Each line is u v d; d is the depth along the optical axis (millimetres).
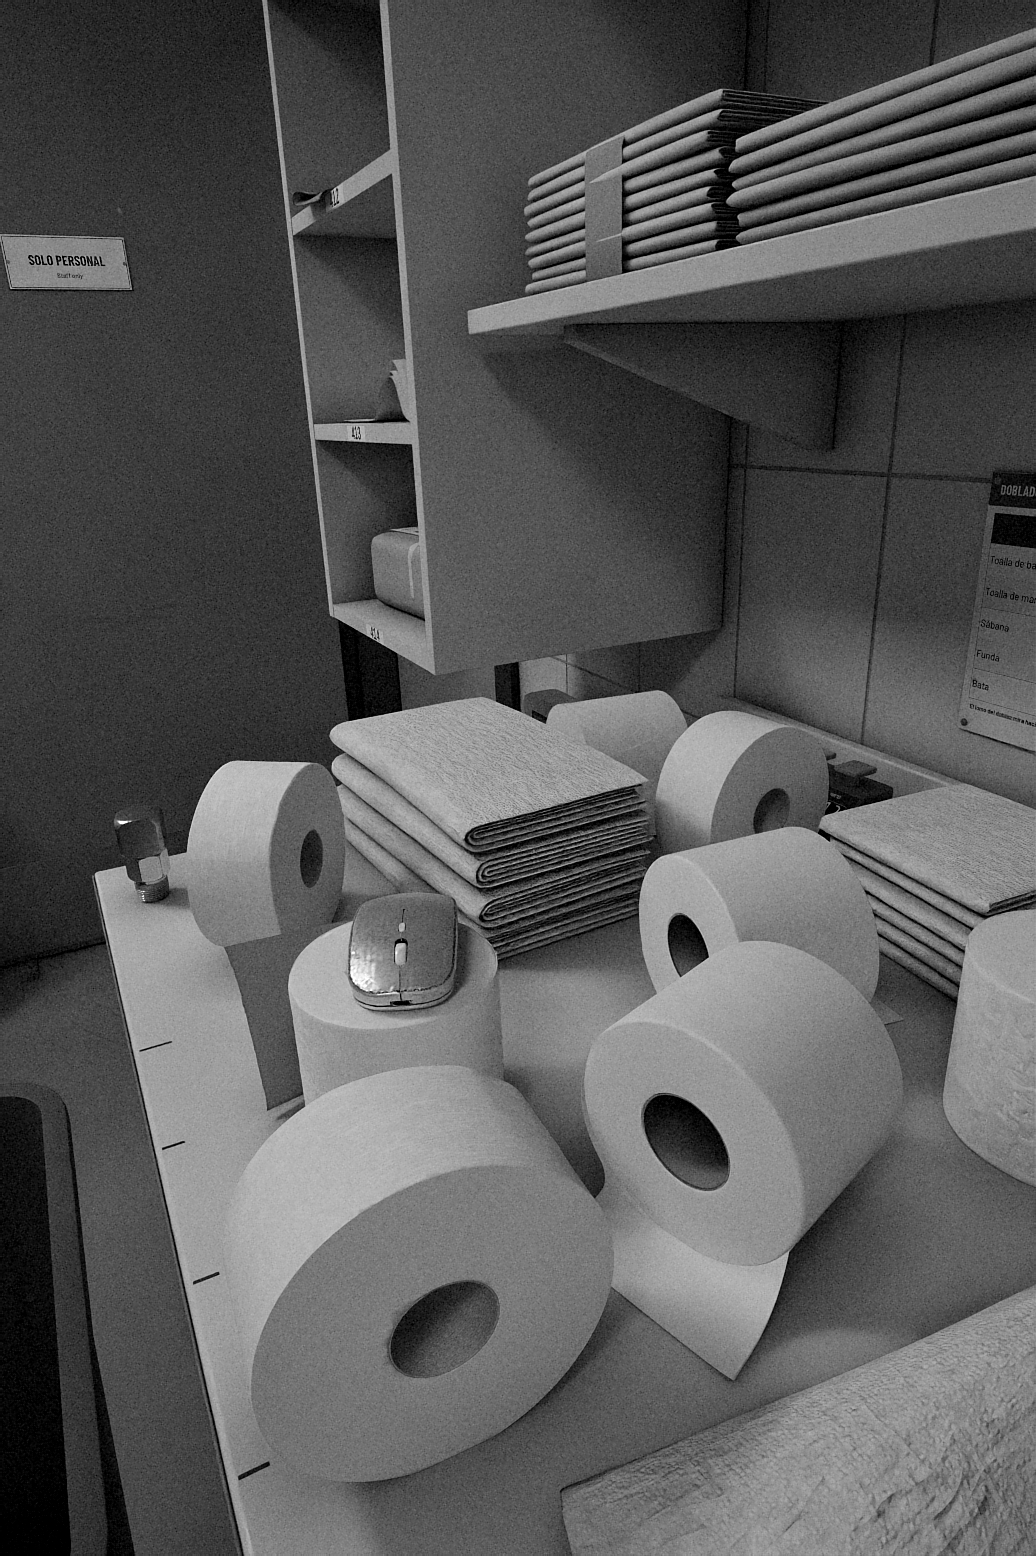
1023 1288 432
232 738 2514
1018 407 751
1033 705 786
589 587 1032
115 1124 1892
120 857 2482
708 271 564
